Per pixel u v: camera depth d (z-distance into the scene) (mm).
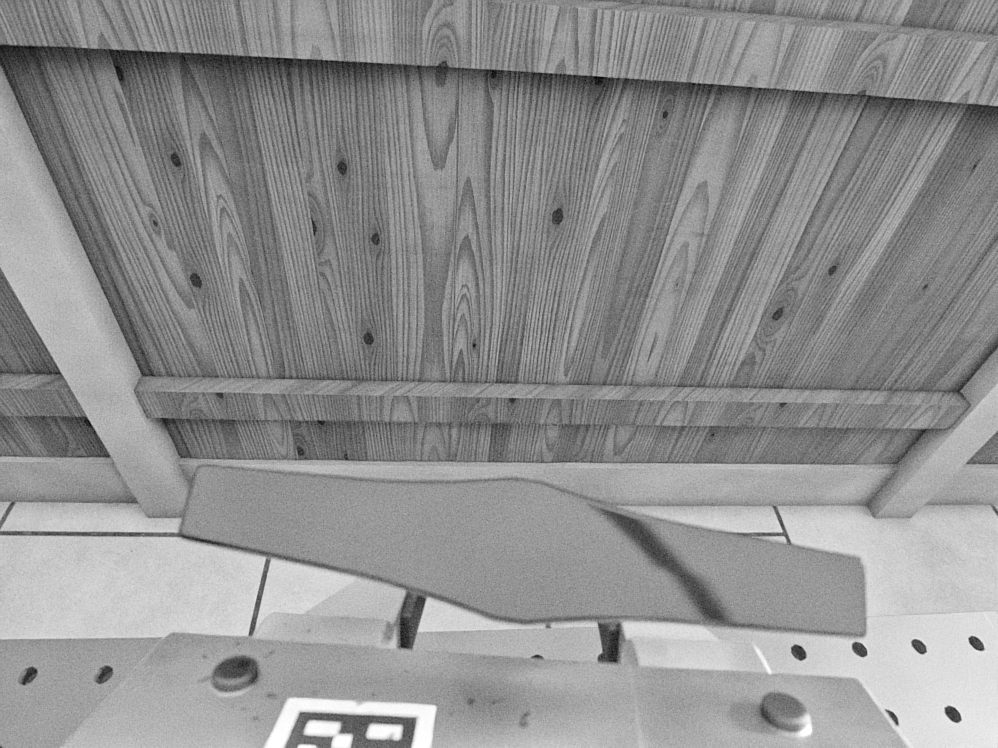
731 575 75
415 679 87
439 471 1382
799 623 74
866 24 765
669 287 1059
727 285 1061
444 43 734
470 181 903
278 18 706
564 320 1099
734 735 79
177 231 939
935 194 951
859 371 1228
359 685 85
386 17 711
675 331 1131
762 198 945
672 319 1110
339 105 817
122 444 1210
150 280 1000
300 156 866
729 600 74
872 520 1538
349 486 79
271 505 79
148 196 896
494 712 82
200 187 890
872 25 764
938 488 1458
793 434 1363
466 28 723
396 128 844
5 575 1277
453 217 946
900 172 922
